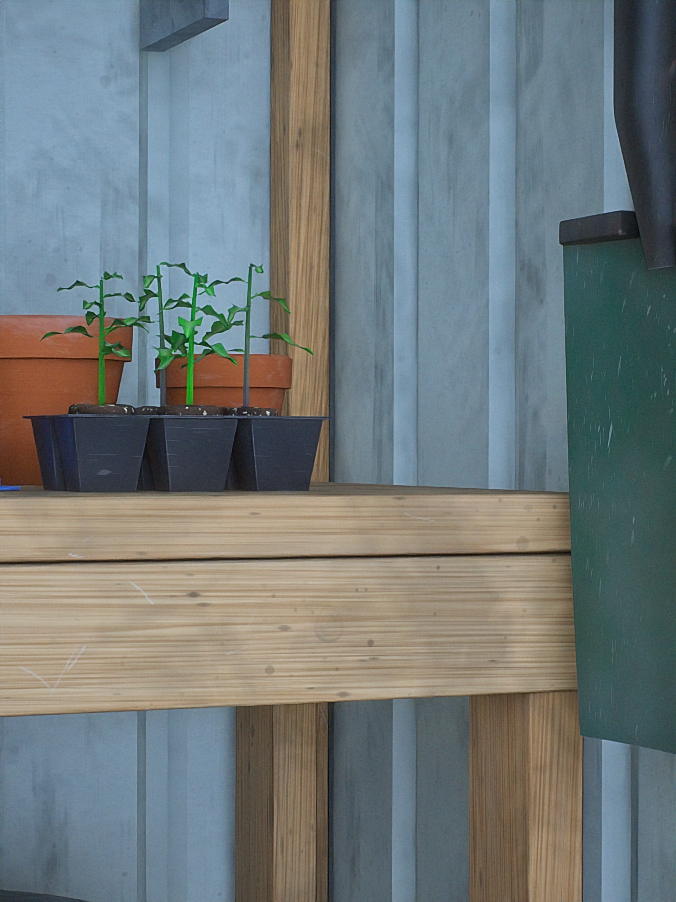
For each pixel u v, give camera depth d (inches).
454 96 65.09
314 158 72.70
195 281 54.00
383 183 69.64
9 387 60.94
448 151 65.45
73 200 71.49
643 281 48.24
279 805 68.53
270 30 74.11
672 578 47.51
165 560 50.10
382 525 51.64
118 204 72.08
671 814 54.20
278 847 68.52
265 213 74.07
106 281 71.93
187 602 49.74
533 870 53.37
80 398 61.29
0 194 70.68
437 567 52.15
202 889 73.29
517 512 53.01
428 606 52.07
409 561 51.89
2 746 70.68
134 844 72.37
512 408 62.85
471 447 64.06
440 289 65.93
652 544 48.20
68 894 71.51
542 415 60.19
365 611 51.44
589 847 57.84
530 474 60.81
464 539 52.47
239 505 50.26
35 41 70.98
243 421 54.20
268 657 50.51
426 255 66.80
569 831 53.73
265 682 50.48
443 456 65.73
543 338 60.15
